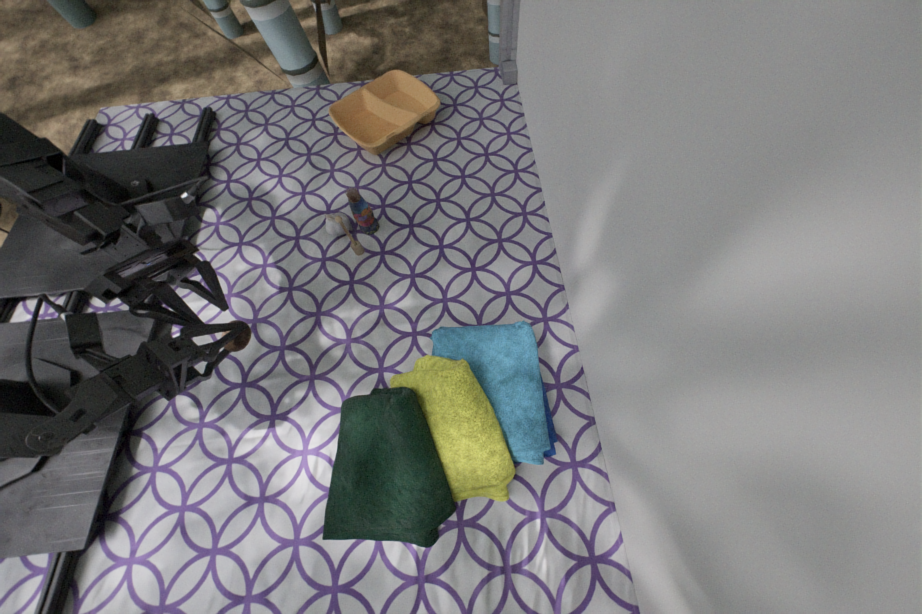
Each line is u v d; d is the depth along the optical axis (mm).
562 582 451
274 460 525
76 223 381
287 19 1180
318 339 602
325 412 551
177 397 570
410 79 826
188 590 462
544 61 599
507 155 764
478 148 776
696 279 257
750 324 211
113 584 468
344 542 478
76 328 385
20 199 367
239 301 639
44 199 375
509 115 816
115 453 516
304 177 760
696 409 274
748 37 191
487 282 636
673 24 252
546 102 614
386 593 453
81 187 401
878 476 150
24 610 460
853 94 144
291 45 1236
